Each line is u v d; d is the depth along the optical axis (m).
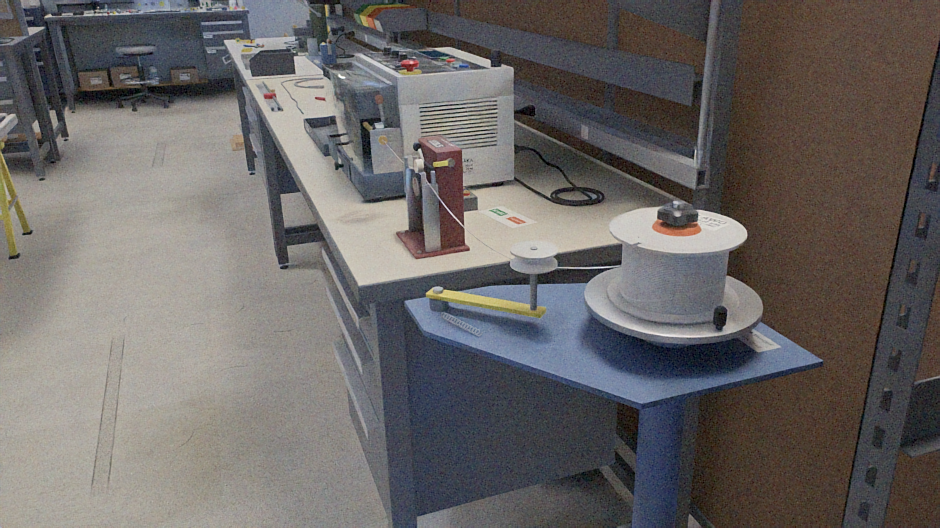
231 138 6.299
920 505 1.232
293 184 3.668
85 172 5.389
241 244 3.975
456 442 1.517
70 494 2.157
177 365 2.812
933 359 1.165
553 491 2.104
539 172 1.851
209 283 3.509
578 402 1.592
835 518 1.417
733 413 1.659
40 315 3.242
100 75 7.805
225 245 3.967
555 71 2.225
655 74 1.522
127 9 7.949
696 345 0.951
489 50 2.698
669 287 0.893
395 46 3.374
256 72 3.422
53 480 2.217
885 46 1.161
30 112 5.341
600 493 2.092
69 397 2.630
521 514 2.022
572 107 1.915
